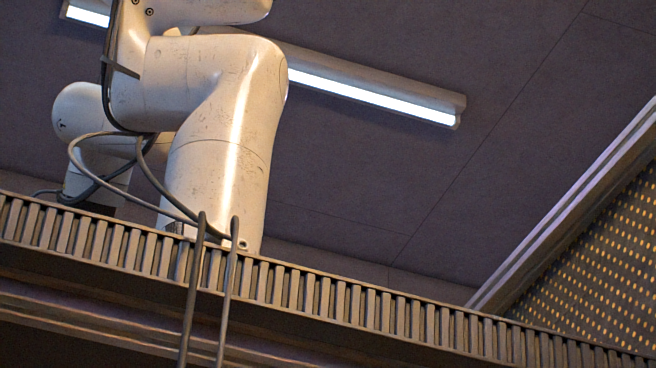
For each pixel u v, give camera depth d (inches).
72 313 35.72
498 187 164.77
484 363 37.90
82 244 35.07
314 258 177.13
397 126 156.05
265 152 44.84
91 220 35.68
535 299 73.74
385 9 140.03
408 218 171.46
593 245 68.54
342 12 140.79
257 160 44.16
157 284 35.39
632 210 65.39
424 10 139.81
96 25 141.92
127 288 35.65
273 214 172.52
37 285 35.61
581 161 159.47
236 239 35.36
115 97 46.77
